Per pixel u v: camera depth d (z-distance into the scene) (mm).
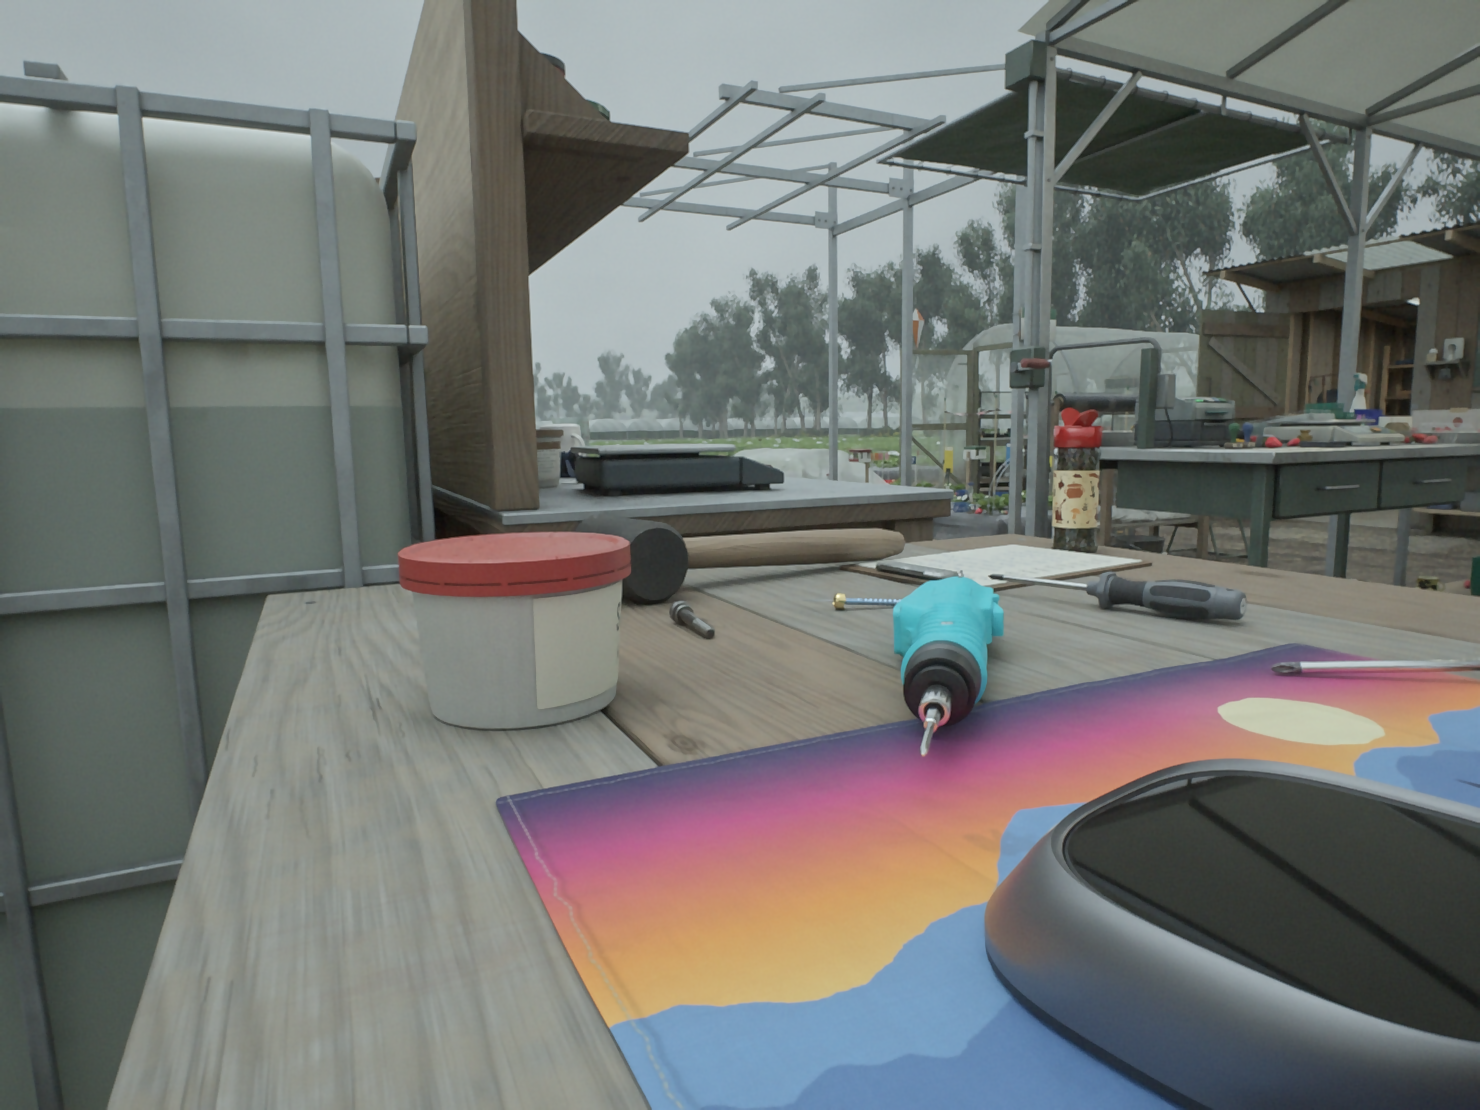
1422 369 7457
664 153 913
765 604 643
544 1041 181
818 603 644
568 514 891
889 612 607
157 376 712
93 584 730
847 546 791
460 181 977
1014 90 2820
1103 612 595
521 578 358
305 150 775
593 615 384
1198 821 214
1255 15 2817
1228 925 169
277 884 247
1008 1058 172
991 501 6497
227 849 268
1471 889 179
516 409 887
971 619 422
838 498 1030
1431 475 2660
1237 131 3484
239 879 250
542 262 1475
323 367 788
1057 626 555
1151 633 532
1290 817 215
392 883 247
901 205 6689
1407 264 7493
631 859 257
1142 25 2812
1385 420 3111
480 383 954
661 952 210
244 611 783
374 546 833
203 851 267
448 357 1159
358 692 435
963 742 348
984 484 13253
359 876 251
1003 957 192
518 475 896
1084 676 442
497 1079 170
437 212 1156
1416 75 3287
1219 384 8244
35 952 722
